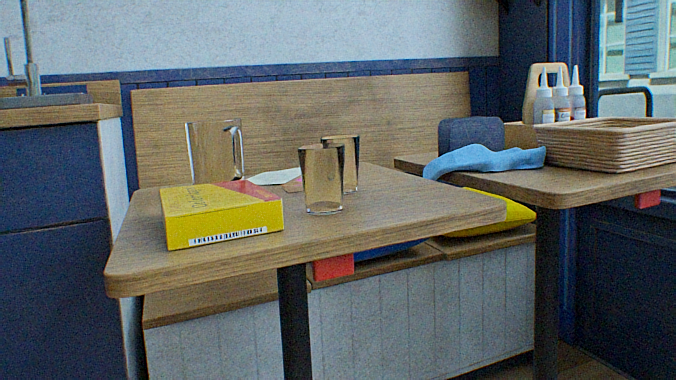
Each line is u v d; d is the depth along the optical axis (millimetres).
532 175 904
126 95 1494
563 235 1798
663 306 1458
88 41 1439
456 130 1122
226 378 1242
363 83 1780
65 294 1010
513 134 1231
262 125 1641
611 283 1633
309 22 1701
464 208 692
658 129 883
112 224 1074
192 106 1551
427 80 1885
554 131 970
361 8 1771
